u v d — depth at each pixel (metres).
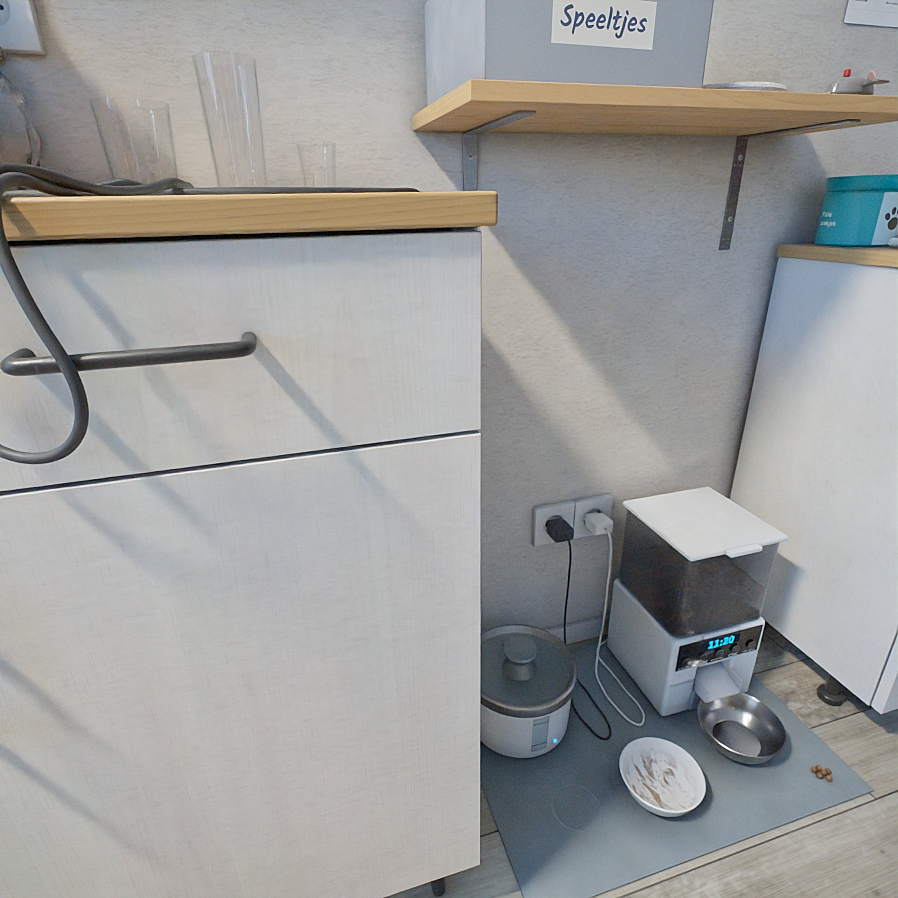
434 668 0.531
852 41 0.877
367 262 0.377
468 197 0.374
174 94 0.658
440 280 0.395
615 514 1.101
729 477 1.153
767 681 1.084
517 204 0.821
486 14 0.525
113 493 0.385
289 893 0.590
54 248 0.324
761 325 1.032
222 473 0.402
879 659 0.890
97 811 0.480
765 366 1.027
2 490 0.364
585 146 0.818
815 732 0.978
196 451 0.391
